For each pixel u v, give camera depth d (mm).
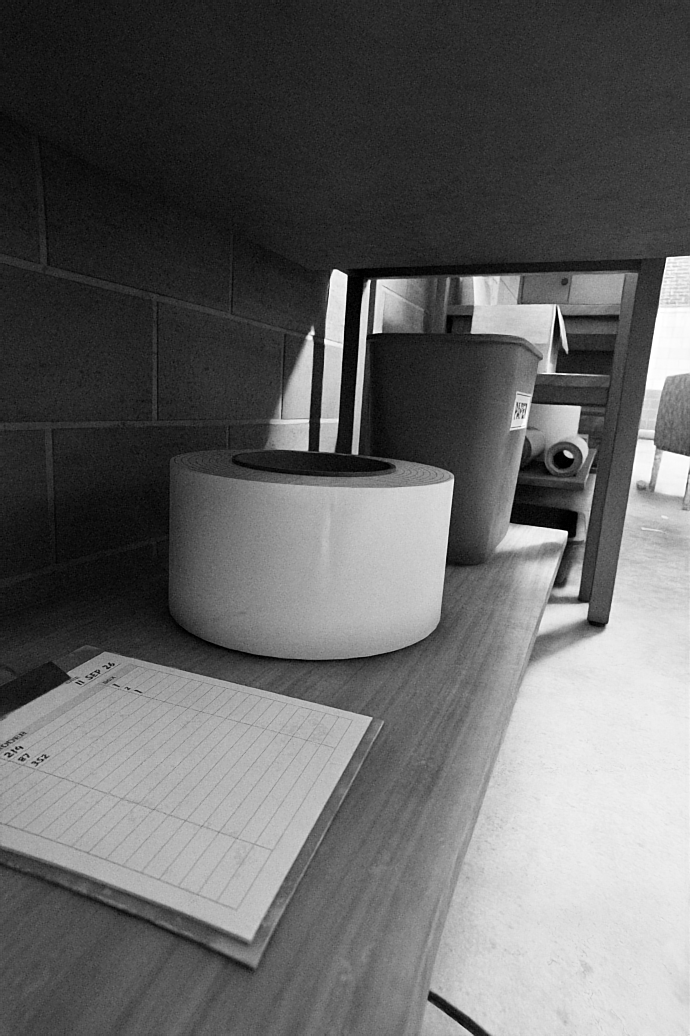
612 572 1242
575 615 1339
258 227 670
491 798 695
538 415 2993
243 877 317
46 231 738
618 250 667
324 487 548
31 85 396
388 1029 259
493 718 504
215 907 298
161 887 308
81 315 802
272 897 305
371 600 585
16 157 695
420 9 289
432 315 2287
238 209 608
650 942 540
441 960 495
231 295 1103
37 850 329
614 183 476
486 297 1847
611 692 979
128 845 334
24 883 316
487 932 522
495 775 740
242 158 472
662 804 708
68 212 761
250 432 1219
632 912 562
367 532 568
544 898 561
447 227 623
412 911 308
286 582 565
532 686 983
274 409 1296
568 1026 471
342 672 569
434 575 649
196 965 276
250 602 577
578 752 800
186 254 974
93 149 477
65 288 773
